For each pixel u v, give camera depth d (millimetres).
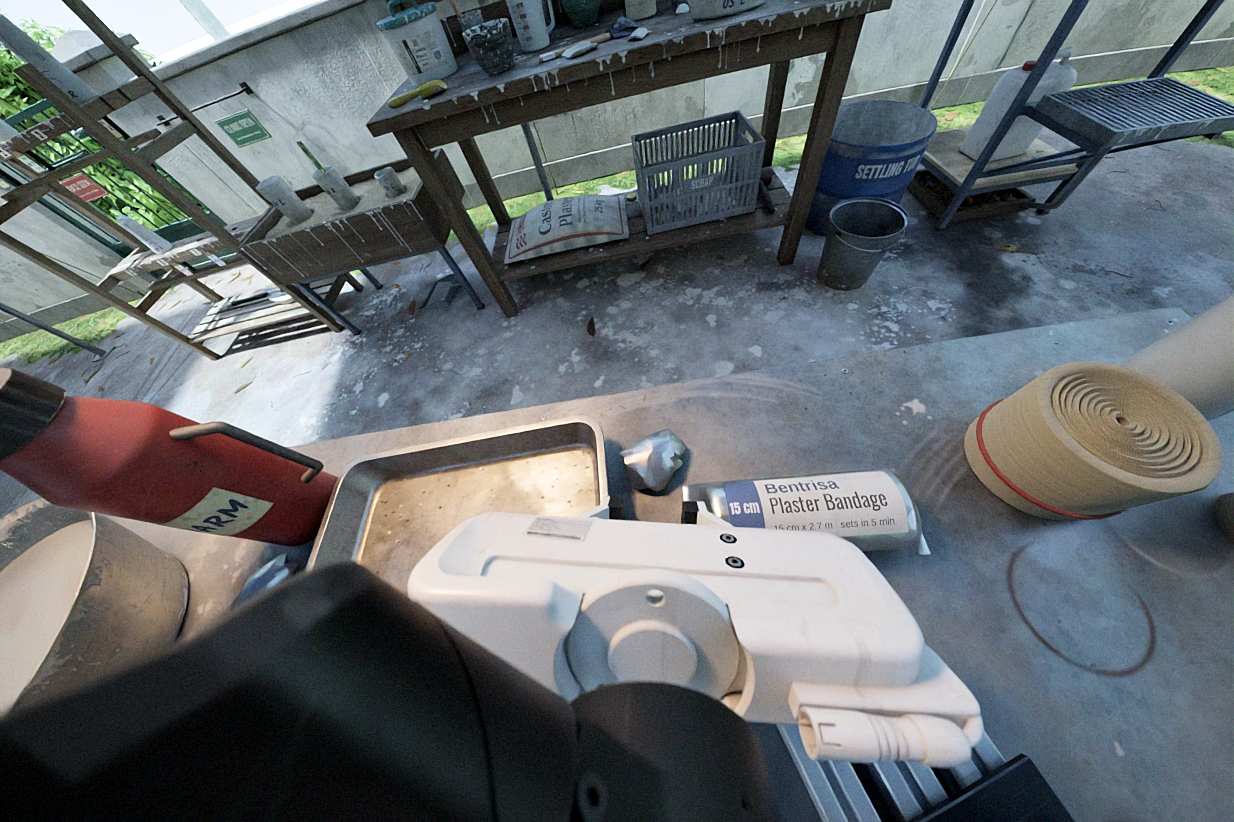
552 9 1093
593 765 53
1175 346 235
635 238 1498
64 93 981
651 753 61
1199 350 222
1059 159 1262
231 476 286
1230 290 1122
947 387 332
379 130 987
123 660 287
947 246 1459
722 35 867
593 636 113
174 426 257
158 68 1624
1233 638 205
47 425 203
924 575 259
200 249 1562
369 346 1813
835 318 1365
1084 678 212
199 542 395
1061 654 221
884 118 1459
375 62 1722
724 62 955
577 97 1004
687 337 1450
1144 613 222
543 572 133
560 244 1494
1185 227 1294
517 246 1524
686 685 115
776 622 107
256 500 305
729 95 1967
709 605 106
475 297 1728
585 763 52
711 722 69
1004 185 1347
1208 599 218
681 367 1375
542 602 103
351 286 2174
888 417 327
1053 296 1240
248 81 1726
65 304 2735
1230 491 245
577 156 2190
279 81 1742
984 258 1382
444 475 381
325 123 1922
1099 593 232
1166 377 241
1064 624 228
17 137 1116
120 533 320
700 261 1687
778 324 1401
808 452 324
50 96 959
